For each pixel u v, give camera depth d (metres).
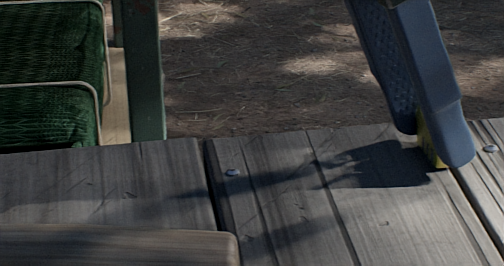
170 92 2.755
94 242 0.531
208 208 0.612
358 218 0.599
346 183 0.630
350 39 2.993
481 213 0.604
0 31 1.339
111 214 0.610
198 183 0.635
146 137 1.060
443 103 0.601
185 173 0.644
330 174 0.639
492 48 2.918
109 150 0.669
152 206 0.615
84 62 1.279
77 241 0.531
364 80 2.782
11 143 1.146
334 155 0.657
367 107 2.660
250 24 3.094
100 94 1.394
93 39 1.336
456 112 0.609
